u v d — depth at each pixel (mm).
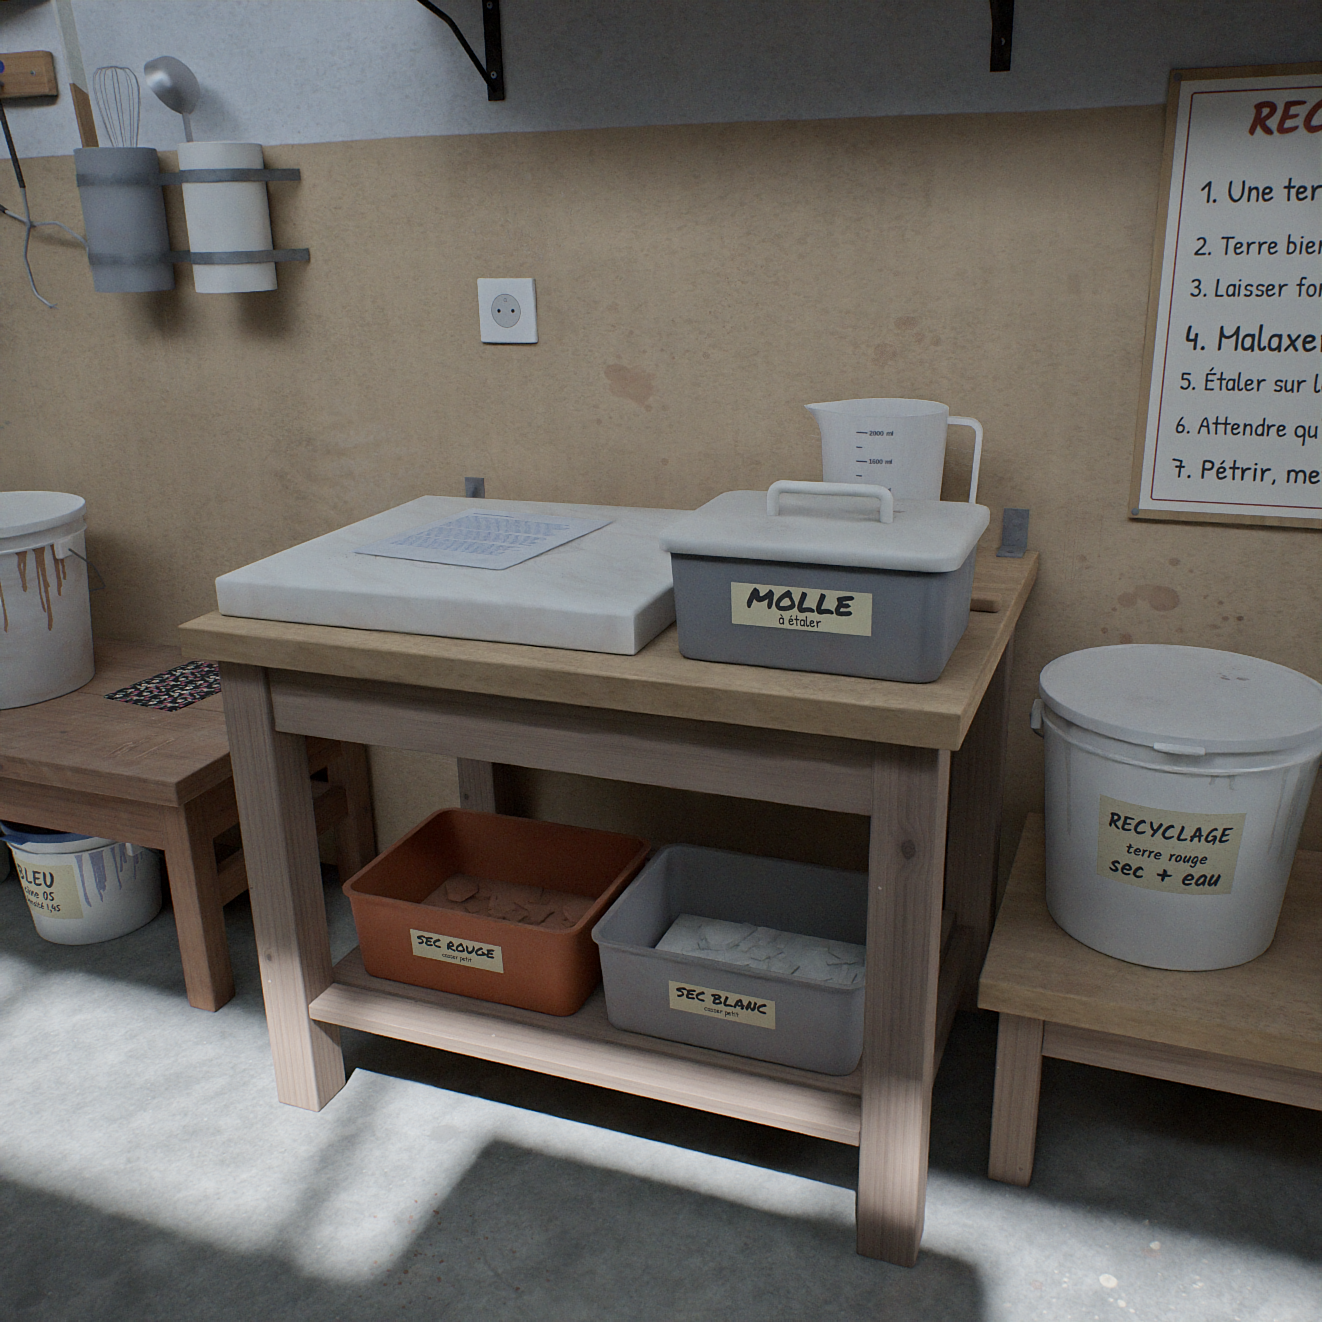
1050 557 1612
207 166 1747
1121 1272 1332
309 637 1345
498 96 1681
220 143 1740
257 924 1533
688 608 1228
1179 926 1337
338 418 1927
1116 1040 1361
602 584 1346
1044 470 1582
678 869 1659
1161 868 1318
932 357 1589
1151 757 1279
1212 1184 1447
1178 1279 1321
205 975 1785
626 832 1969
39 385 2117
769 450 1701
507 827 1742
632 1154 1514
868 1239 1349
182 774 1674
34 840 1900
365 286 1843
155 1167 1512
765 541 1172
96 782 1702
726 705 1183
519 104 1680
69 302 2042
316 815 1995
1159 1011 1295
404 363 1858
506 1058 1460
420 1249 1383
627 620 1252
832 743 1198
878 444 1449
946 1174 1471
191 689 1969
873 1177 1322
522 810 2027
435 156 1744
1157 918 1341
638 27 1595
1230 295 1442
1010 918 1468
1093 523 1580
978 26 1459
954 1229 1392
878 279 1584
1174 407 1498
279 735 1449
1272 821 1297
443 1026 1503
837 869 1585
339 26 1737
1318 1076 1294
